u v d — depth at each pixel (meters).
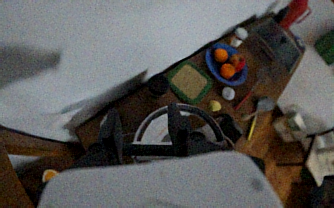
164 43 0.419
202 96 0.581
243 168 0.060
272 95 0.676
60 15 0.156
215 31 0.610
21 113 0.231
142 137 0.348
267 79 0.676
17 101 0.202
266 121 1.631
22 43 0.142
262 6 0.739
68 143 0.554
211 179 0.056
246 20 0.783
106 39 0.256
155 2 0.254
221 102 0.600
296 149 1.594
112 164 0.099
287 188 1.386
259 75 0.701
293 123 1.362
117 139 0.113
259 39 0.667
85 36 0.216
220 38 0.758
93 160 0.082
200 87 0.594
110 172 0.060
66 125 0.418
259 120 0.610
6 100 0.179
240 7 0.542
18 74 0.169
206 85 0.602
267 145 1.526
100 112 0.529
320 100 1.151
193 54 0.692
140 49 0.365
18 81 0.178
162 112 0.381
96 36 0.233
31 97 0.225
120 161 0.111
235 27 0.762
